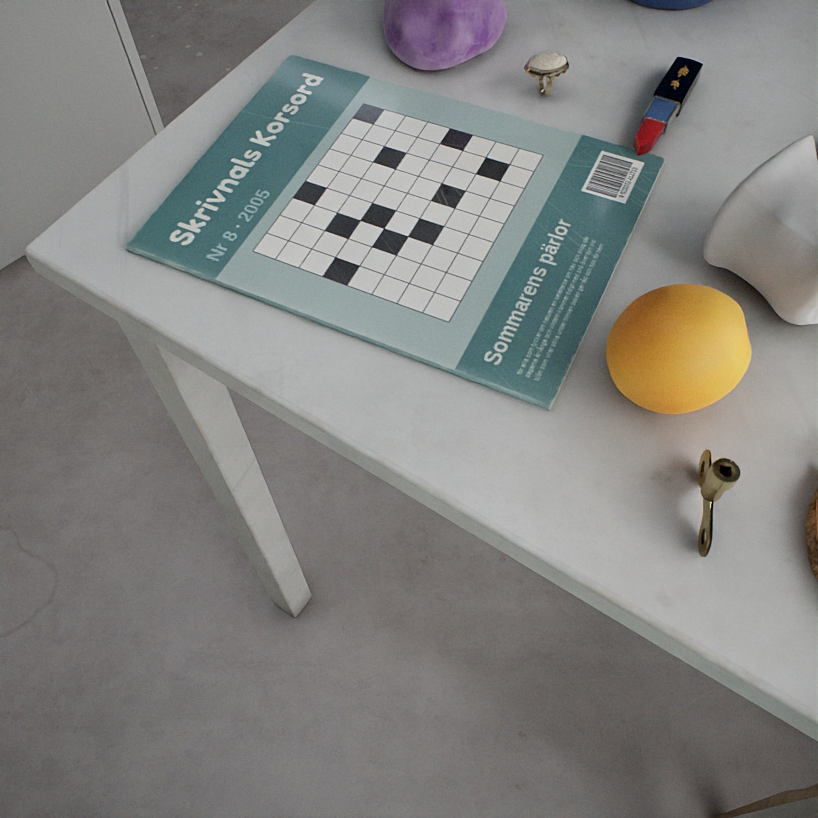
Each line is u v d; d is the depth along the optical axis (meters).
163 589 1.164
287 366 0.447
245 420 1.306
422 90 0.557
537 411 0.424
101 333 1.415
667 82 0.534
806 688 0.345
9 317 1.445
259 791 1.018
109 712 1.078
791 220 0.399
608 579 0.375
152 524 1.218
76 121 1.416
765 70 0.556
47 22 1.270
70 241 0.506
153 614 1.145
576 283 0.462
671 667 1.071
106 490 1.253
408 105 0.550
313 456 1.265
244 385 0.447
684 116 0.536
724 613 0.364
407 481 0.411
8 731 1.072
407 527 1.194
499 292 0.461
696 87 0.551
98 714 1.078
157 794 1.022
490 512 0.395
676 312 0.371
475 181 0.509
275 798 1.013
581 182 0.503
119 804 1.018
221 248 0.490
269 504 0.863
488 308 0.456
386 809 1.000
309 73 0.573
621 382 0.395
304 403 0.434
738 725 1.029
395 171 0.517
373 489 1.229
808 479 0.396
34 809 1.020
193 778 1.030
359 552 1.177
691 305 0.372
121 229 0.509
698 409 0.396
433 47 0.558
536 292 0.460
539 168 0.512
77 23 1.304
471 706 1.058
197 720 1.067
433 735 1.042
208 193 0.516
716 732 1.026
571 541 0.385
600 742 1.027
